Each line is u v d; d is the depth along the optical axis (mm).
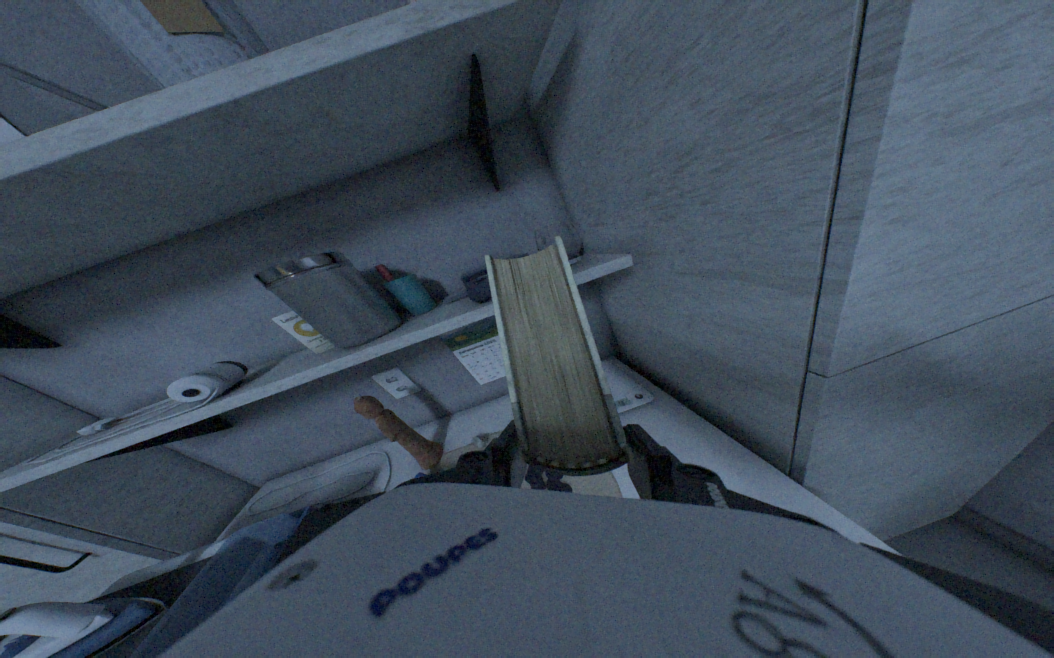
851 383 278
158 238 445
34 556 492
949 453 449
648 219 361
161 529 585
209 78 224
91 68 360
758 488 364
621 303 593
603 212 448
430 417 782
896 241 193
